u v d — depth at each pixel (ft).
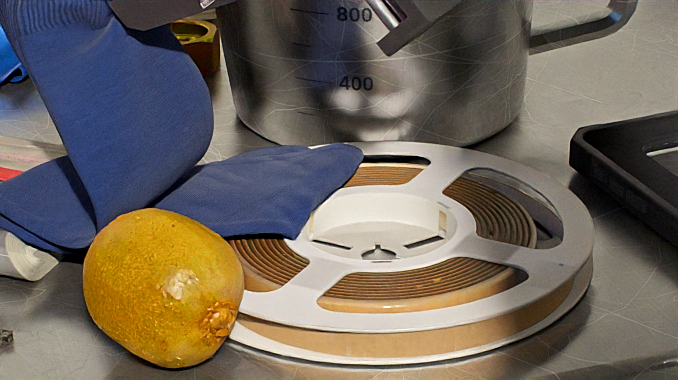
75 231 2.017
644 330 1.896
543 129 2.419
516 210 2.089
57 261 2.072
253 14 2.302
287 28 2.268
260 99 2.361
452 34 2.255
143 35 1.966
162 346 1.780
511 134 2.405
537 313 1.897
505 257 1.966
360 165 2.225
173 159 2.012
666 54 2.684
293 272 1.954
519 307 1.861
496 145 2.371
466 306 1.863
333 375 1.825
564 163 2.312
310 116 2.314
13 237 2.026
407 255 2.061
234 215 2.035
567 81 2.586
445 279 1.931
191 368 1.844
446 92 2.292
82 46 1.953
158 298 1.766
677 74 2.605
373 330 1.821
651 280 2.003
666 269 2.027
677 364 1.851
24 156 2.228
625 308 1.943
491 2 2.270
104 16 1.941
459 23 2.253
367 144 2.269
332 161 2.120
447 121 2.314
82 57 1.936
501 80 2.349
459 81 2.294
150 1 1.892
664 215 2.077
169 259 1.775
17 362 1.861
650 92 2.540
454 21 2.248
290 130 2.343
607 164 2.187
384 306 1.882
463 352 1.850
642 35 2.765
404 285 1.921
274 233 2.026
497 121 2.375
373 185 2.152
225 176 2.141
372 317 1.845
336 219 2.131
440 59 2.266
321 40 2.253
